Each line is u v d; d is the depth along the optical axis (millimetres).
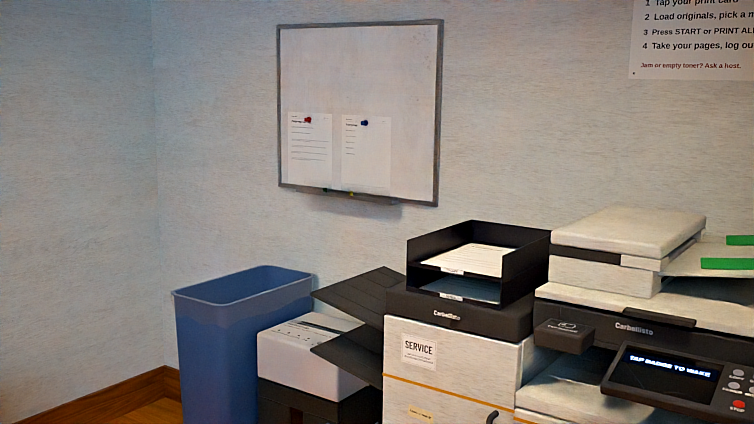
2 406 2892
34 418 2990
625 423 1523
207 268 3272
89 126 3064
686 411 1370
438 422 1818
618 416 1546
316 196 2860
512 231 2019
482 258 1889
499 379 1705
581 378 1737
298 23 2792
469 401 1759
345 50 2672
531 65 2295
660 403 1394
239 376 2591
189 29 3128
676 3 2028
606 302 1597
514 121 2352
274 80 2899
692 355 1485
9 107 2780
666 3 2043
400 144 2594
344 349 2210
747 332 1443
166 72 3247
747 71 1953
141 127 3275
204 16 3068
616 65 2149
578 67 2213
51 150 2938
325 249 2871
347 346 2231
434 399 1816
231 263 3181
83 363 3170
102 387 3263
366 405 2565
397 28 2536
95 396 3217
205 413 2614
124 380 3351
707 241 1923
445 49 2456
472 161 2457
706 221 2068
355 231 2775
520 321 1662
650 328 1546
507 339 1679
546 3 2241
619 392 1436
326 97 2750
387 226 2689
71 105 2987
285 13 2821
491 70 2373
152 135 3329
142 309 3393
